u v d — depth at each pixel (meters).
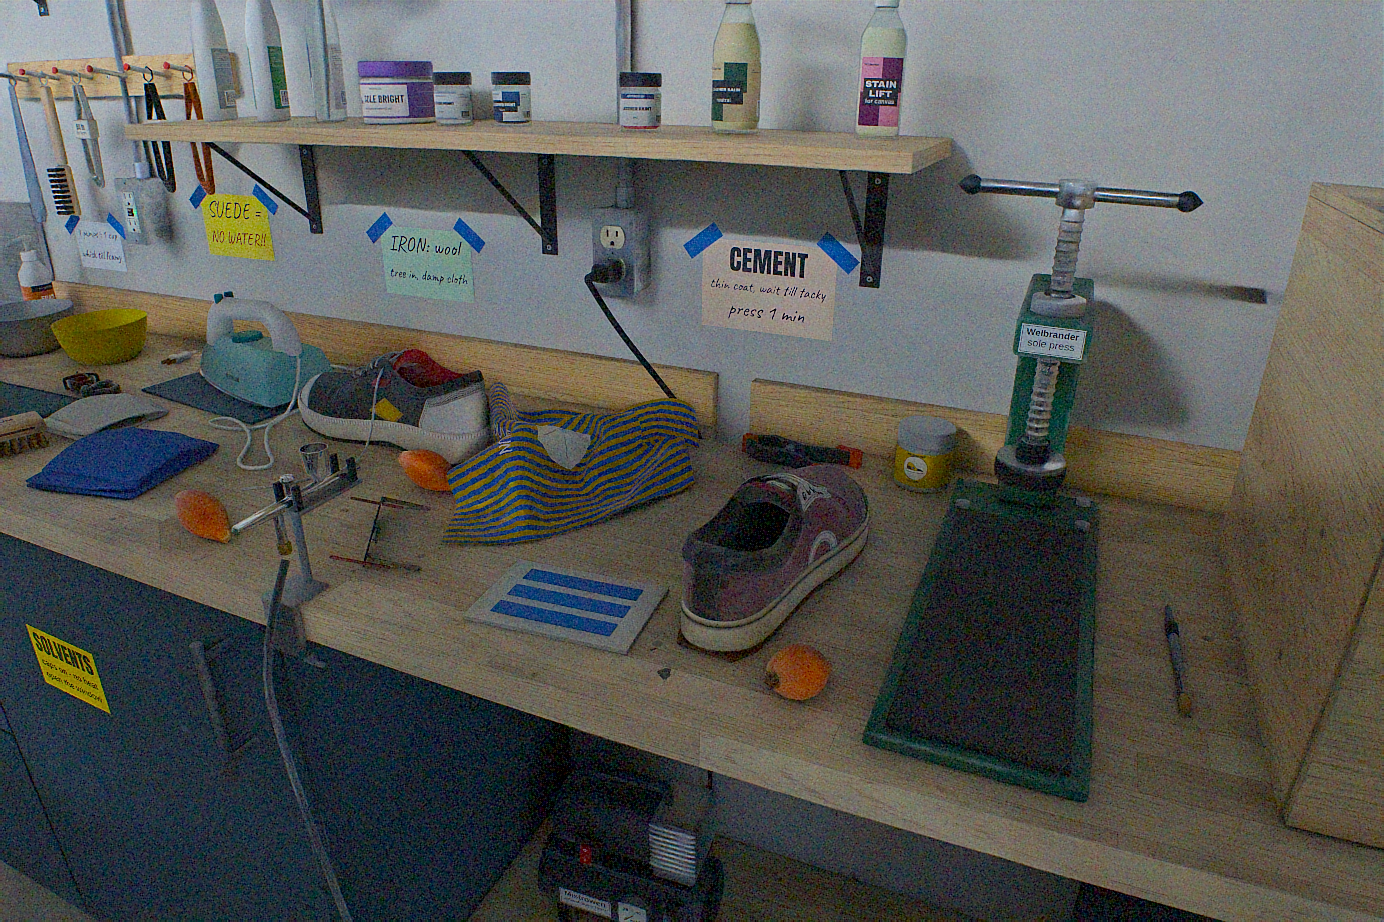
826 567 0.790
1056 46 0.860
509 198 1.063
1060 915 1.249
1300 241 0.750
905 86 0.929
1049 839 0.543
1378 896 0.487
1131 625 0.748
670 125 1.030
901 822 0.584
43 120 1.478
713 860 1.249
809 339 1.078
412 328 1.316
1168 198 0.660
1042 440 0.767
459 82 0.955
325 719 0.942
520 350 1.228
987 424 1.010
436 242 1.239
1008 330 0.981
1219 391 0.917
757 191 1.035
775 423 1.116
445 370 1.060
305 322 1.372
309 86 1.229
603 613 0.746
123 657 0.971
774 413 1.111
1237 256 0.864
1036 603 0.745
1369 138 0.783
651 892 1.208
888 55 0.823
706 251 1.086
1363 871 0.504
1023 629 0.709
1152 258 0.897
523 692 0.682
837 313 1.052
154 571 0.830
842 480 0.880
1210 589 0.802
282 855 0.993
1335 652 0.507
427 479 0.950
